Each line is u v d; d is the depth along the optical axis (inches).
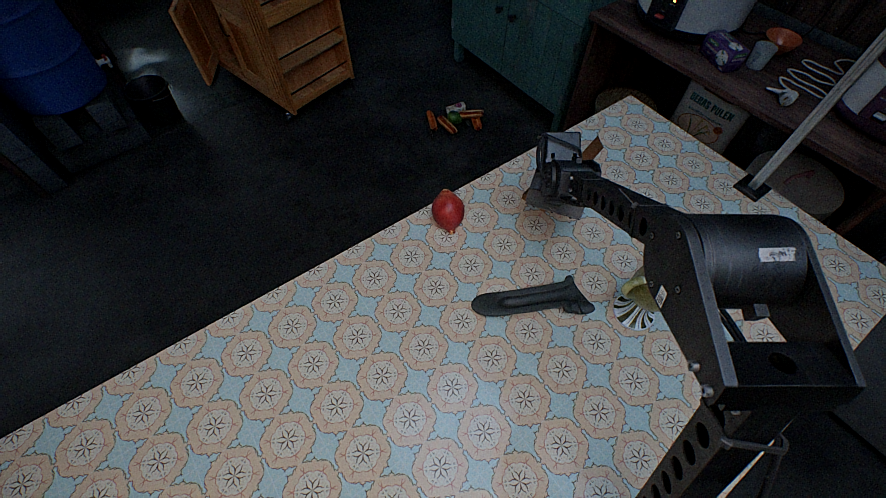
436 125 88.71
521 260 35.39
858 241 65.50
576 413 28.72
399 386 29.56
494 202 38.80
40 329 64.11
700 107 71.48
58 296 67.17
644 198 18.14
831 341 10.54
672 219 12.11
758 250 11.22
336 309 32.73
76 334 63.75
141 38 106.85
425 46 106.46
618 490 26.24
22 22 62.93
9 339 63.19
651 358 30.89
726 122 69.54
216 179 81.15
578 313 32.17
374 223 75.86
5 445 27.20
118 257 71.28
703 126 72.72
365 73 100.04
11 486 25.96
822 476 54.49
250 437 27.64
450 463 26.95
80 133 79.24
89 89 74.25
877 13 52.88
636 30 59.92
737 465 12.30
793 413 10.54
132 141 84.40
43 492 25.80
